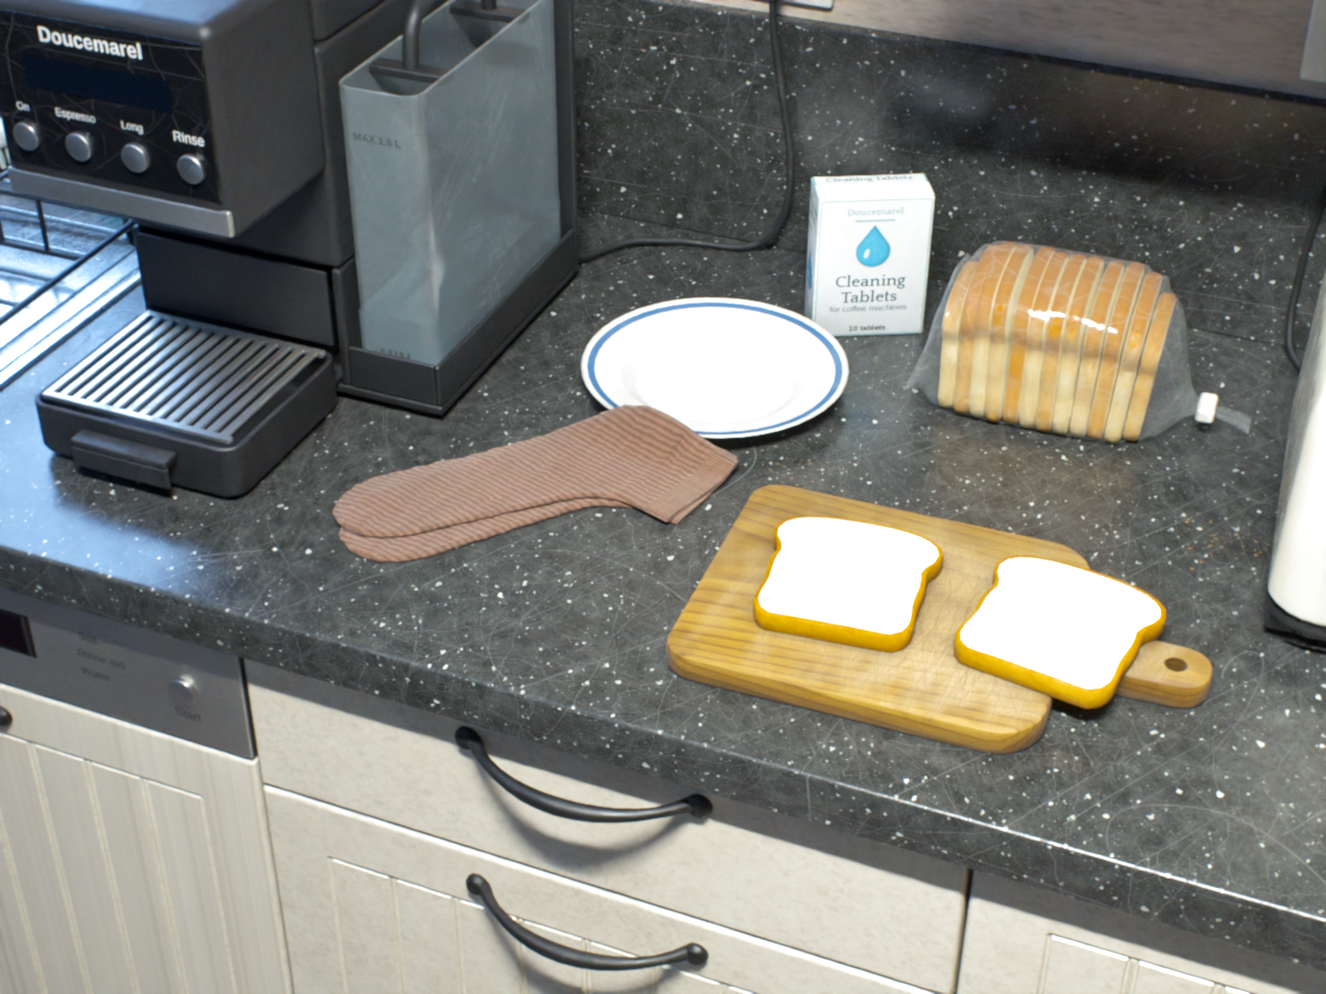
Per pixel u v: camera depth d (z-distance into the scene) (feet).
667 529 4.380
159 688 4.469
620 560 4.285
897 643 3.924
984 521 4.410
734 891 4.083
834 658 3.922
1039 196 5.085
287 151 4.257
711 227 5.522
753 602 4.070
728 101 5.289
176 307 4.835
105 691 4.554
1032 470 4.577
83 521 4.396
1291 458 4.116
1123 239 5.058
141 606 4.233
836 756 3.774
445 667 3.986
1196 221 4.956
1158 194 4.957
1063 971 3.838
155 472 4.402
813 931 4.055
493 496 4.437
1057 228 5.114
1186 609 4.151
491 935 4.480
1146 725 3.851
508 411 4.777
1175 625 4.107
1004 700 3.820
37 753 4.793
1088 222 5.071
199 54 3.914
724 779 3.824
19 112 4.183
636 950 4.309
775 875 4.010
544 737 3.960
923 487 4.518
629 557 4.294
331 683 4.127
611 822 3.948
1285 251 4.907
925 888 3.863
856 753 3.781
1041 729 3.797
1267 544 4.340
